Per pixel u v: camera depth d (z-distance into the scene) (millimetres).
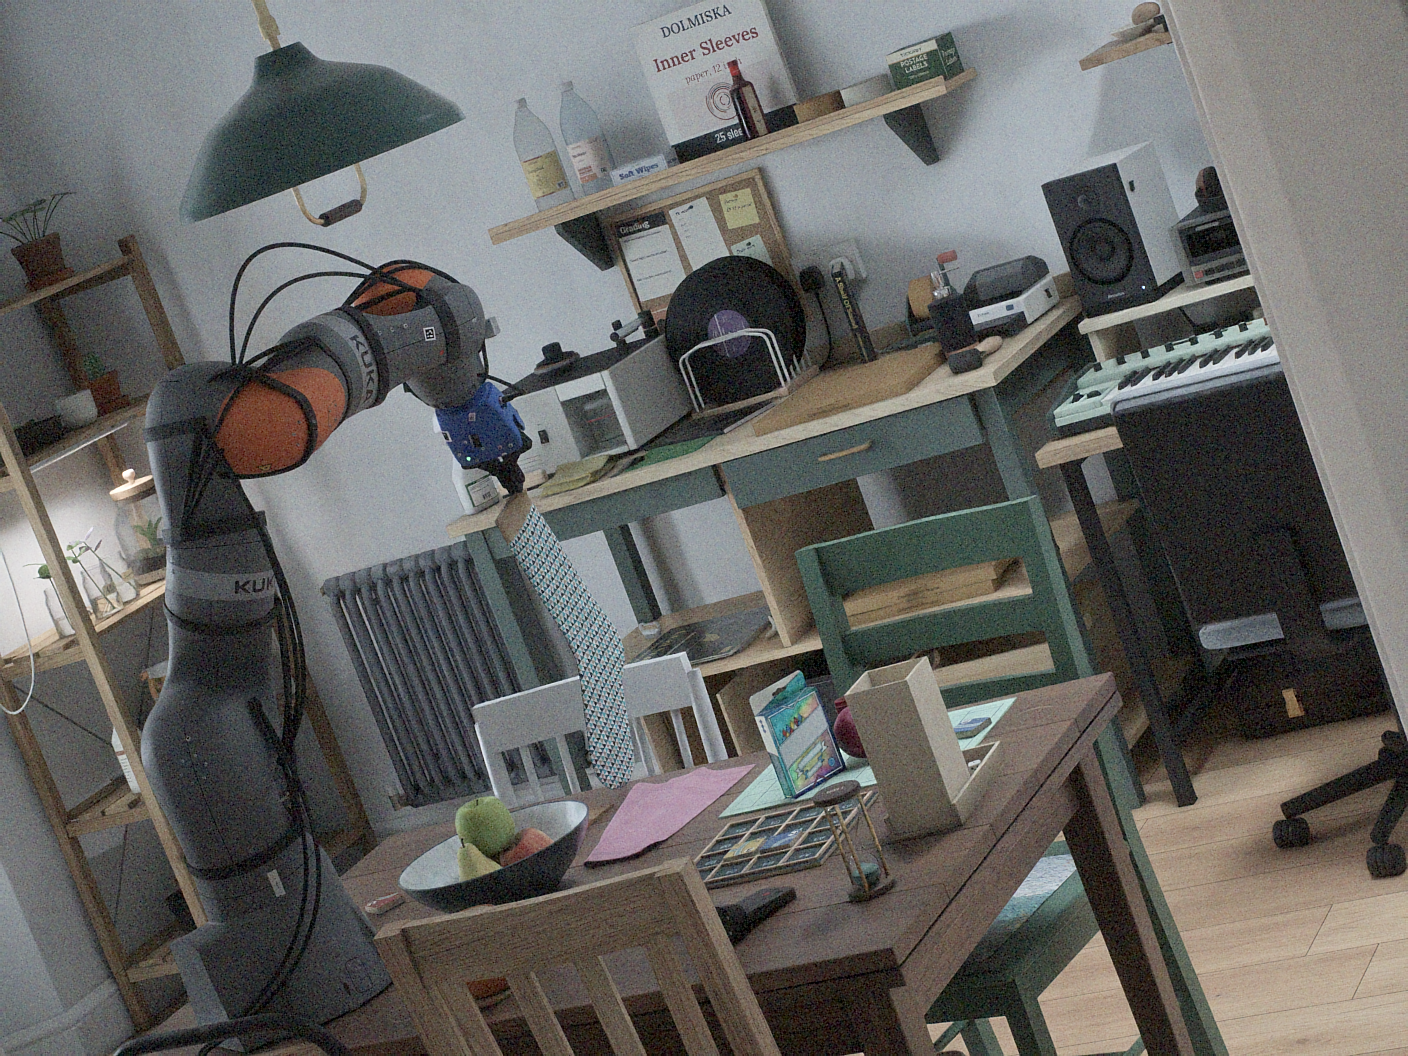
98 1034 6830
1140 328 6239
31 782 6860
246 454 3731
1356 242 1053
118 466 7291
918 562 4415
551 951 3358
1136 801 5886
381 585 7075
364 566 7203
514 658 6366
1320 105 1044
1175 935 4360
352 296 4053
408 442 7045
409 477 7074
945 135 6281
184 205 3756
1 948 6742
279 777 7309
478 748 7097
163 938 6992
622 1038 3387
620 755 4365
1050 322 6016
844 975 3376
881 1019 3422
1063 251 5956
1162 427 4999
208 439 3727
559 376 6457
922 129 6260
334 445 7131
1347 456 1082
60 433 6827
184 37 6951
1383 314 1057
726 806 4121
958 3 6182
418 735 7154
